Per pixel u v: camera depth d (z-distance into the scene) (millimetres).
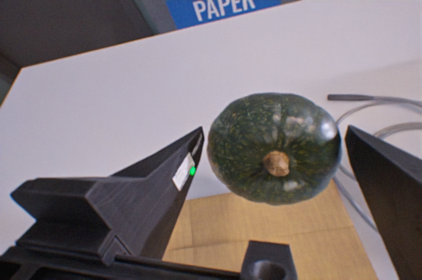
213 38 386
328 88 282
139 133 319
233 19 400
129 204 75
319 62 306
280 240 208
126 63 410
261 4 541
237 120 111
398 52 284
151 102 344
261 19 381
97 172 302
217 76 339
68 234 69
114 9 1035
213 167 125
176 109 325
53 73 452
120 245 72
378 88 266
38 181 66
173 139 300
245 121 107
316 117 106
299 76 302
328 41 321
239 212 229
